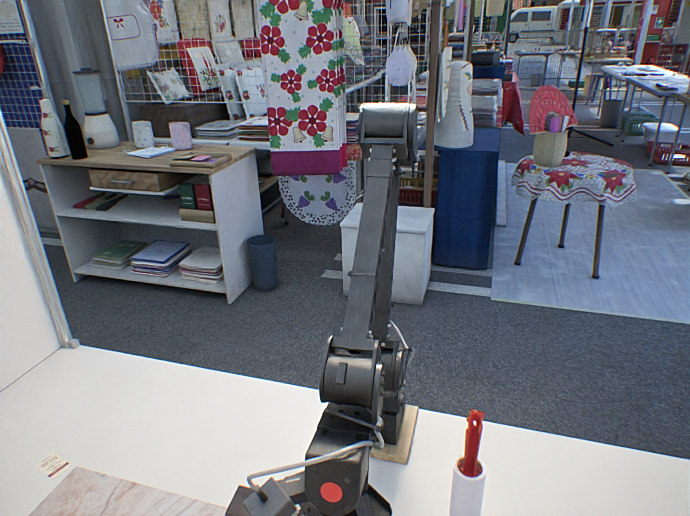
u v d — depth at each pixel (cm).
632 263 304.8
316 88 254.2
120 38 287.6
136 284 300.0
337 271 307.6
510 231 357.0
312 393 100.9
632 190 264.1
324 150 268.0
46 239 370.6
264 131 309.7
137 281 303.6
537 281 287.5
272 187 474.8
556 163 272.7
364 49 626.6
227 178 258.0
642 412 190.3
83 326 258.6
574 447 86.1
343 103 270.4
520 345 231.9
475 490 69.6
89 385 105.3
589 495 77.4
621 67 684.2
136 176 257.9
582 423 186.1
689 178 441.5
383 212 66.5
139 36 288.5
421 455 85.5
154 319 262.7
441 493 78.5
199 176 287.4
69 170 291.9
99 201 298.5
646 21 791.3
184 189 260.5
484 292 278.2
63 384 105.9
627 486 78.6
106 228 325.2
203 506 77.4
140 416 96.3
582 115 776.8
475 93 415.6
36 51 296.9
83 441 90.8
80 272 300.9
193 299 281.1
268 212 410.5
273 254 280.3
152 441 90.3
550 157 270.1
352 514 57.6
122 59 293.7
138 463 85.8
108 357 114.2
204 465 85.0
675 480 79.4
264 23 241.8
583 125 704.0
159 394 102.0
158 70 332.4
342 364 55.7
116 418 96.0
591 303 263.5
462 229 292.7
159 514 76.3
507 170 502.9
